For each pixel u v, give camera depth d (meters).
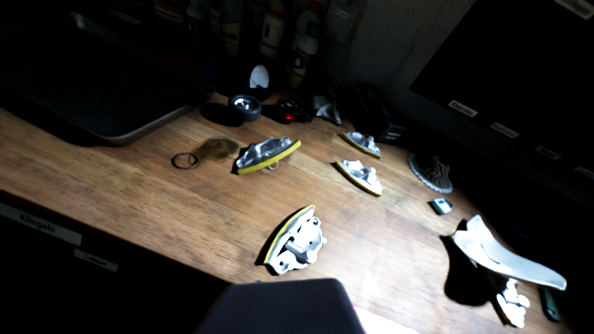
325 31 0.580
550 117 0.580
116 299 0.747
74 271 0.756
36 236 0.781
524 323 0.308
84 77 0.311
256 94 0.422
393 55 0.664
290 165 0.351
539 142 0.494
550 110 0.568
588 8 0.333
